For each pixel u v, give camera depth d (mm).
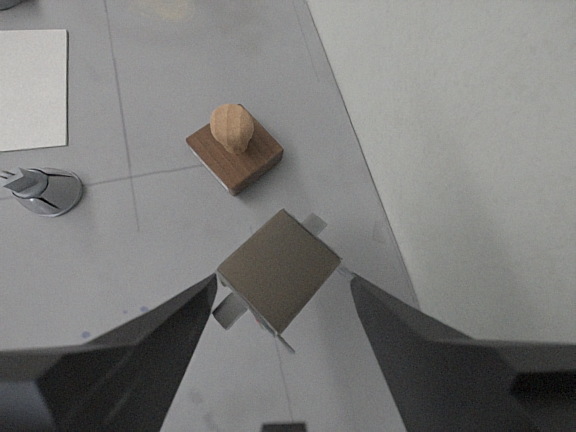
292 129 257
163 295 197
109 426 56
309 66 282
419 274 226
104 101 230
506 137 127
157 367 73
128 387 61
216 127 171
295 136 255
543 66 105
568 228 111
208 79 255
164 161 225
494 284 154
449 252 184
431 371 65
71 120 220
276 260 107
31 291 183
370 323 99
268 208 231
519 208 129
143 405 67
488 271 156
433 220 192
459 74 143
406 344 75
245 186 218
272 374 196
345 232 238
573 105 99
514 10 110
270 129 252
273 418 189
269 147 213
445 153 166
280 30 289
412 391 73
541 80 107
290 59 280
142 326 72
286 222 117
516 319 145
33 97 218
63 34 238
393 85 199
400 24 176
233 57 267
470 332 183
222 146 206
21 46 228
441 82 156
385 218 249
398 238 245
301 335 207
